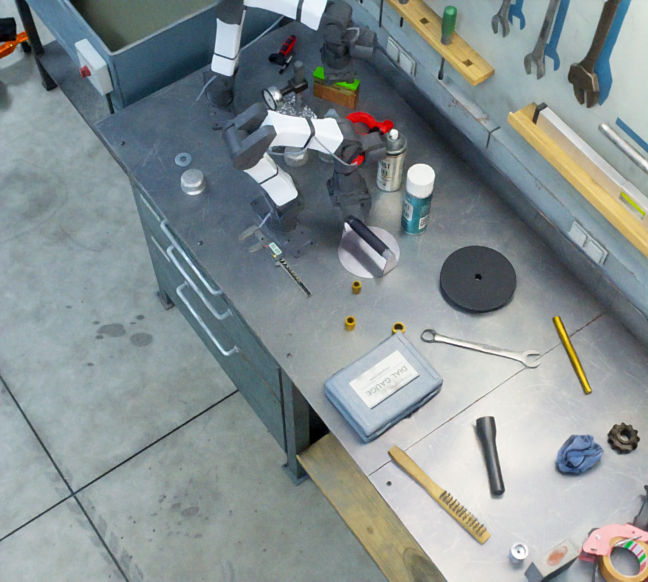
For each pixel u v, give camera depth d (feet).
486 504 7.190
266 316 7.914
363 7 8.763
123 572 9.870
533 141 7.269
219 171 8.595
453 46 7.760
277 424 9.629
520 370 7.710
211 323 9.731
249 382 9.694
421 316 7.929
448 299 8.006
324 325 7.881
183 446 10.506
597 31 6.289
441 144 8.760
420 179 7.729
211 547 9.992
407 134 8.810
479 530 7.030
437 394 7.604
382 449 7.385
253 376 9.386
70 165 12.256
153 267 10.849
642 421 7.514
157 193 8.477
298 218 8.368
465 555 7.010
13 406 10.706
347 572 9.885
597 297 8.009
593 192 7.003
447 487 7.248
